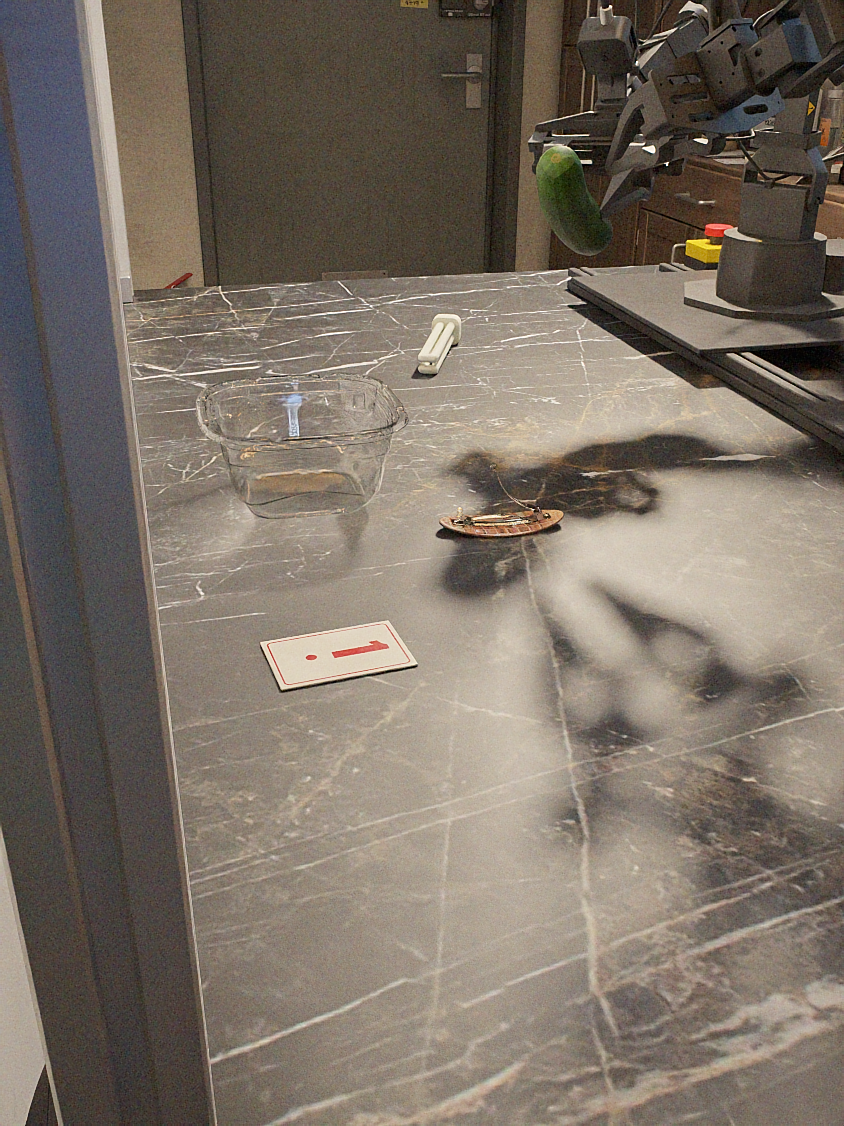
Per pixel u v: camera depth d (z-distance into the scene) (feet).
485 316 4.808
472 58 11.193
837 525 2.848
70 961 0.871
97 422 0.690
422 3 10.868
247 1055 1.385
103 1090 0.941
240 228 11.355
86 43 0.602
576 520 2.865
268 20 10.586
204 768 1.911
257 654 2.253
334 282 5.397
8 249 0.661
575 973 1.508
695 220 8.675
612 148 2.942
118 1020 0.950
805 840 1.755
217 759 1.935
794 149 4.262
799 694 2.134
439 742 1.985
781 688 2.153
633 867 1.696
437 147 11.507
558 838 1.755
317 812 1.808
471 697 2.116
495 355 4.255
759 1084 1.353
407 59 11.058
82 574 0.732
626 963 1.524
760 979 1.501
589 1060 1.382
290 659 2.225
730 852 1.729
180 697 2.109
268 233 11.448
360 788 1.865
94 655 0.760
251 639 2.307
